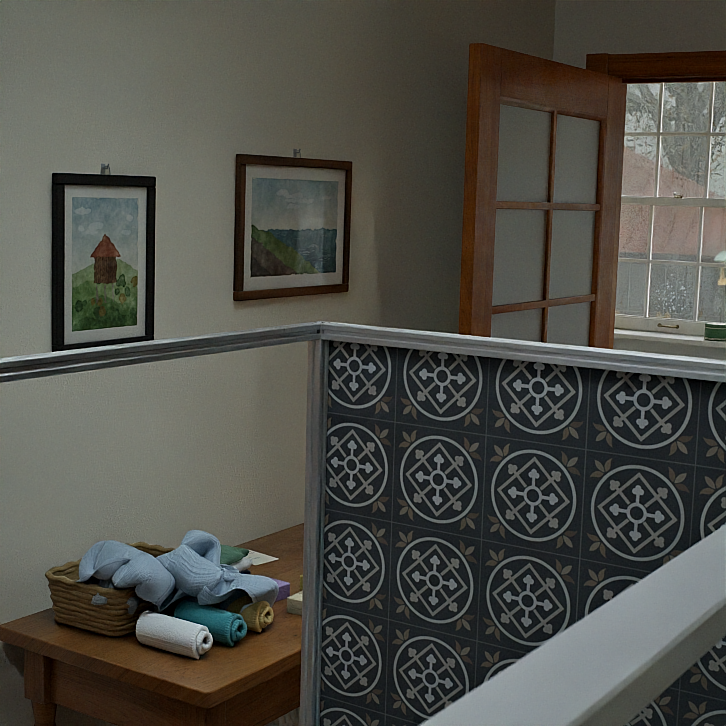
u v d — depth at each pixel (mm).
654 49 4005
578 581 1423
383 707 1591
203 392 2852
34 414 2432
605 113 3972
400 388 1531
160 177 2664
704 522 1333
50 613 2458
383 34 3326
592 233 4017
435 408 1506
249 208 2910
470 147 3304
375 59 3306
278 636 2372
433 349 1477
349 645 1612
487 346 1442
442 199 3672
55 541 2511
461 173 3751
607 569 1401
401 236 3501
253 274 2948
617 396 1375
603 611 441
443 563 1521
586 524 1410
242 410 2978
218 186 2825
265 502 3090
